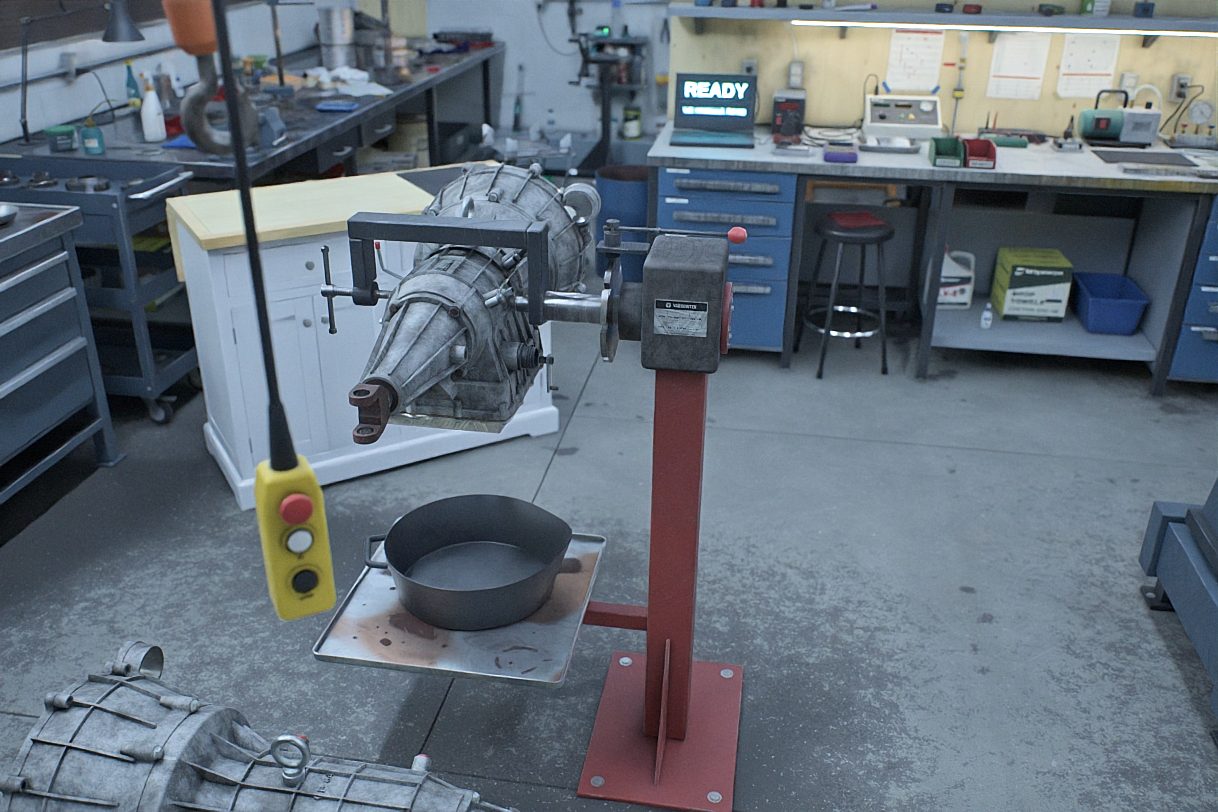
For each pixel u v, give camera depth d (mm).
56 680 2699
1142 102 4466
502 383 2069
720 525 3392
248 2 6089
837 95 4655
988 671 2767
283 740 1622
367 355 3492
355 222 2116
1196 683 2733
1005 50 4467
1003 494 3586
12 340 3171
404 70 5792
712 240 2112
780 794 2382
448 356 1928
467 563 2578
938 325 4491
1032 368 4547
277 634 2874
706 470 3714
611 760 2453
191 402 4162
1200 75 4388
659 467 2214
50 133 4126
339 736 2531
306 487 1094
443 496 3537
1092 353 4298
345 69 5724
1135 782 2425
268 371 1048
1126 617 2980
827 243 4901
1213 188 3881
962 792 2393
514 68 7523
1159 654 2836
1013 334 4408
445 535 2633
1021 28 4239
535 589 2364
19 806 1573
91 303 3755
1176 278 4122
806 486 3621
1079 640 2886
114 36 3993
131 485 3581
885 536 3344
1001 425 4054
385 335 1927
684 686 2443
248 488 3425
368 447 3614
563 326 4929
